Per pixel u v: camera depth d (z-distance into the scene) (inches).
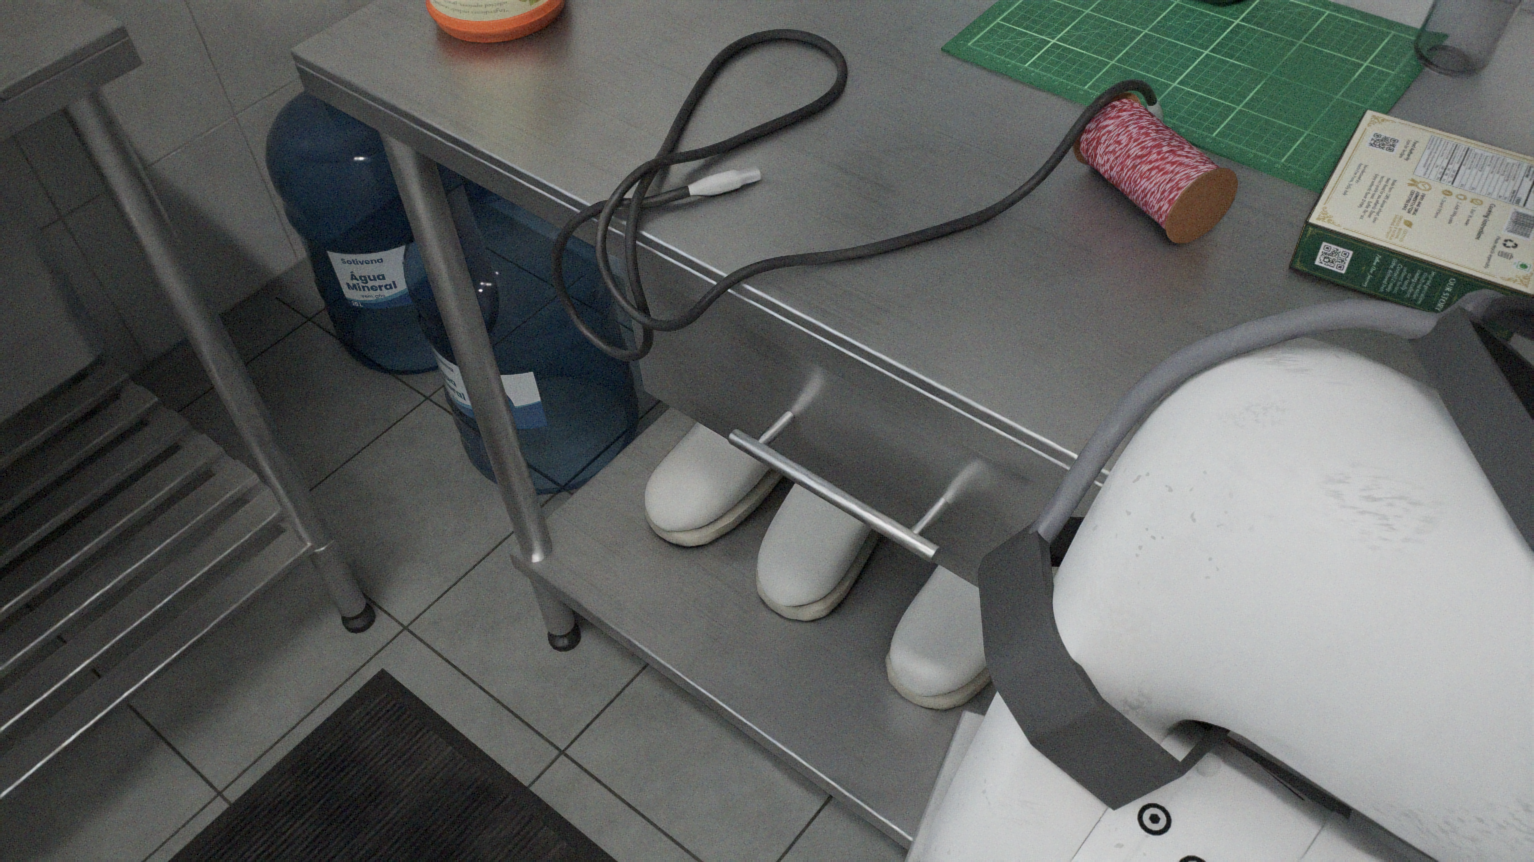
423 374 80.86
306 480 75.64
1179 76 37.04
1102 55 37.93
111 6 69.63
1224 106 36.00
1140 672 12.06
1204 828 12.49
